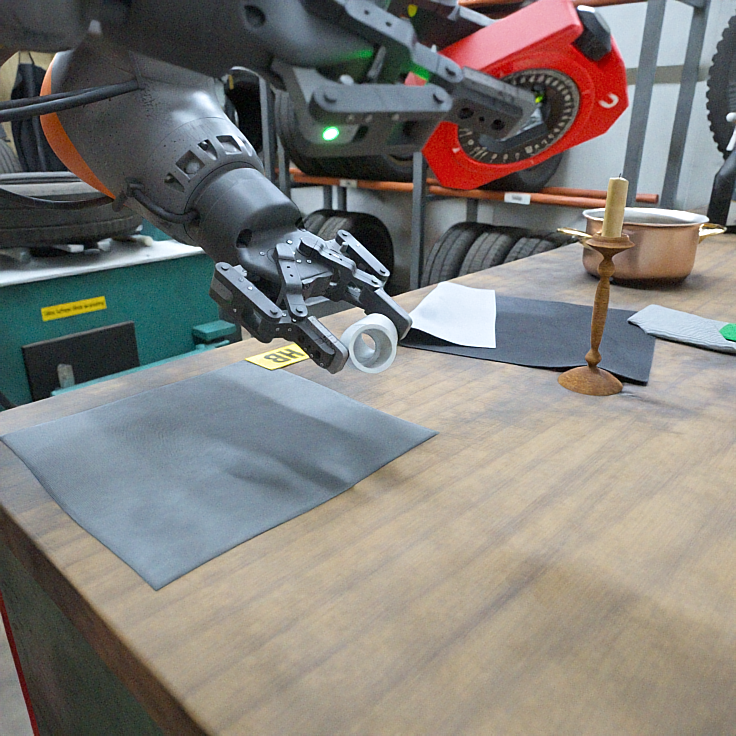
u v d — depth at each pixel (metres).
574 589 0.331
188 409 0.537
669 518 0.391
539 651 0.292
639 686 0.274
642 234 0.910
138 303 2.137
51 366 1.946
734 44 1.451
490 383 0.594
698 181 2.656
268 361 0.642
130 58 0.436
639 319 0.758
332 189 4.146
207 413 0.530
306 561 0.352
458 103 0.255
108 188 0.496
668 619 0.311
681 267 0.930
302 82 0.222
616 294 0.905
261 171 0.497
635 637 0.300
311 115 0.217
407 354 0.668
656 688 0.273
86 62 0.451
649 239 0.909
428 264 2.935
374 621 0.310
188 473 0.439
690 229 0.910
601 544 0.367
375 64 2.874
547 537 0.373
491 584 0.335
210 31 0.217
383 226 3.646
